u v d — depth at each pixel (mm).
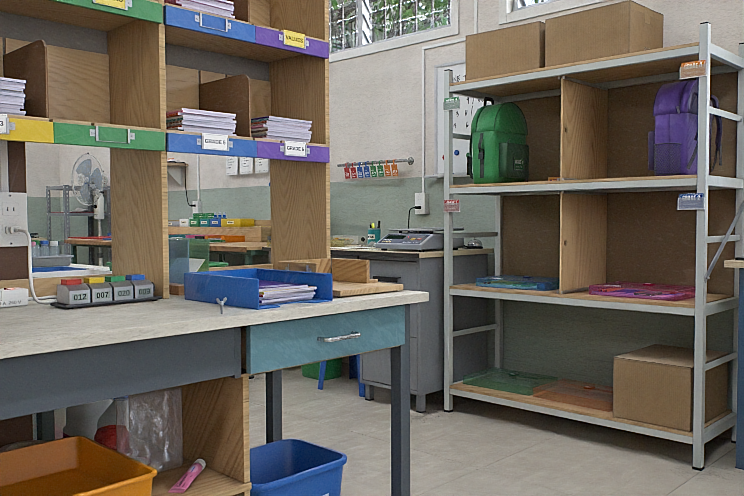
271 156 1814
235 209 5343
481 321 3702
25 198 1620
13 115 1380
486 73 3268
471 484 2489
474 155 3323
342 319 1582
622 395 2820
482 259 3693
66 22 1677
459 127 3881
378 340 1667
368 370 3594
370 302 1601
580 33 2948
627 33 2805
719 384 2858
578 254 3108
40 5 1543
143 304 1520
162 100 1605
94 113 1738
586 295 2943
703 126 2560
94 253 6968
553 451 2835
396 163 4220
